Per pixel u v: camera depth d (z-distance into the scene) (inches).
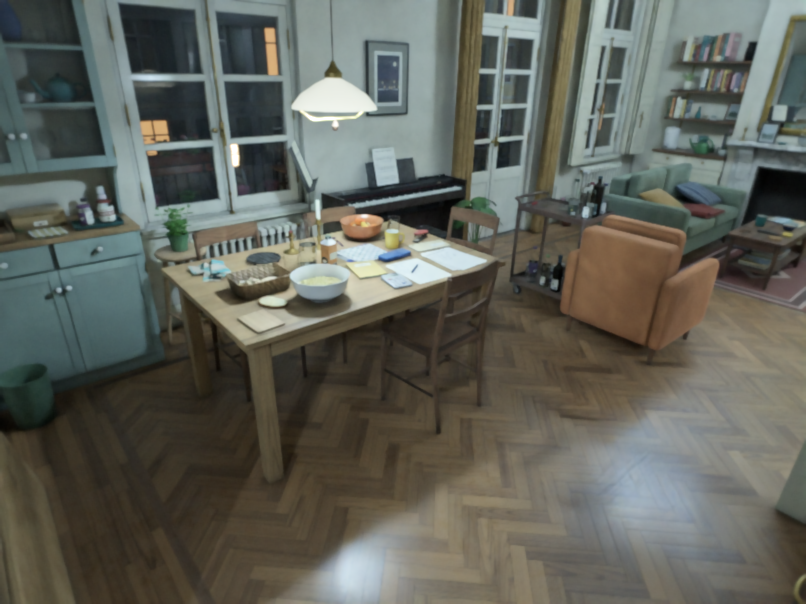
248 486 87.64
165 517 81.27
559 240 220.84
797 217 226.86
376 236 122.54
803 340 140.96
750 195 228.51
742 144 218.56
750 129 222.01
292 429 101.70
